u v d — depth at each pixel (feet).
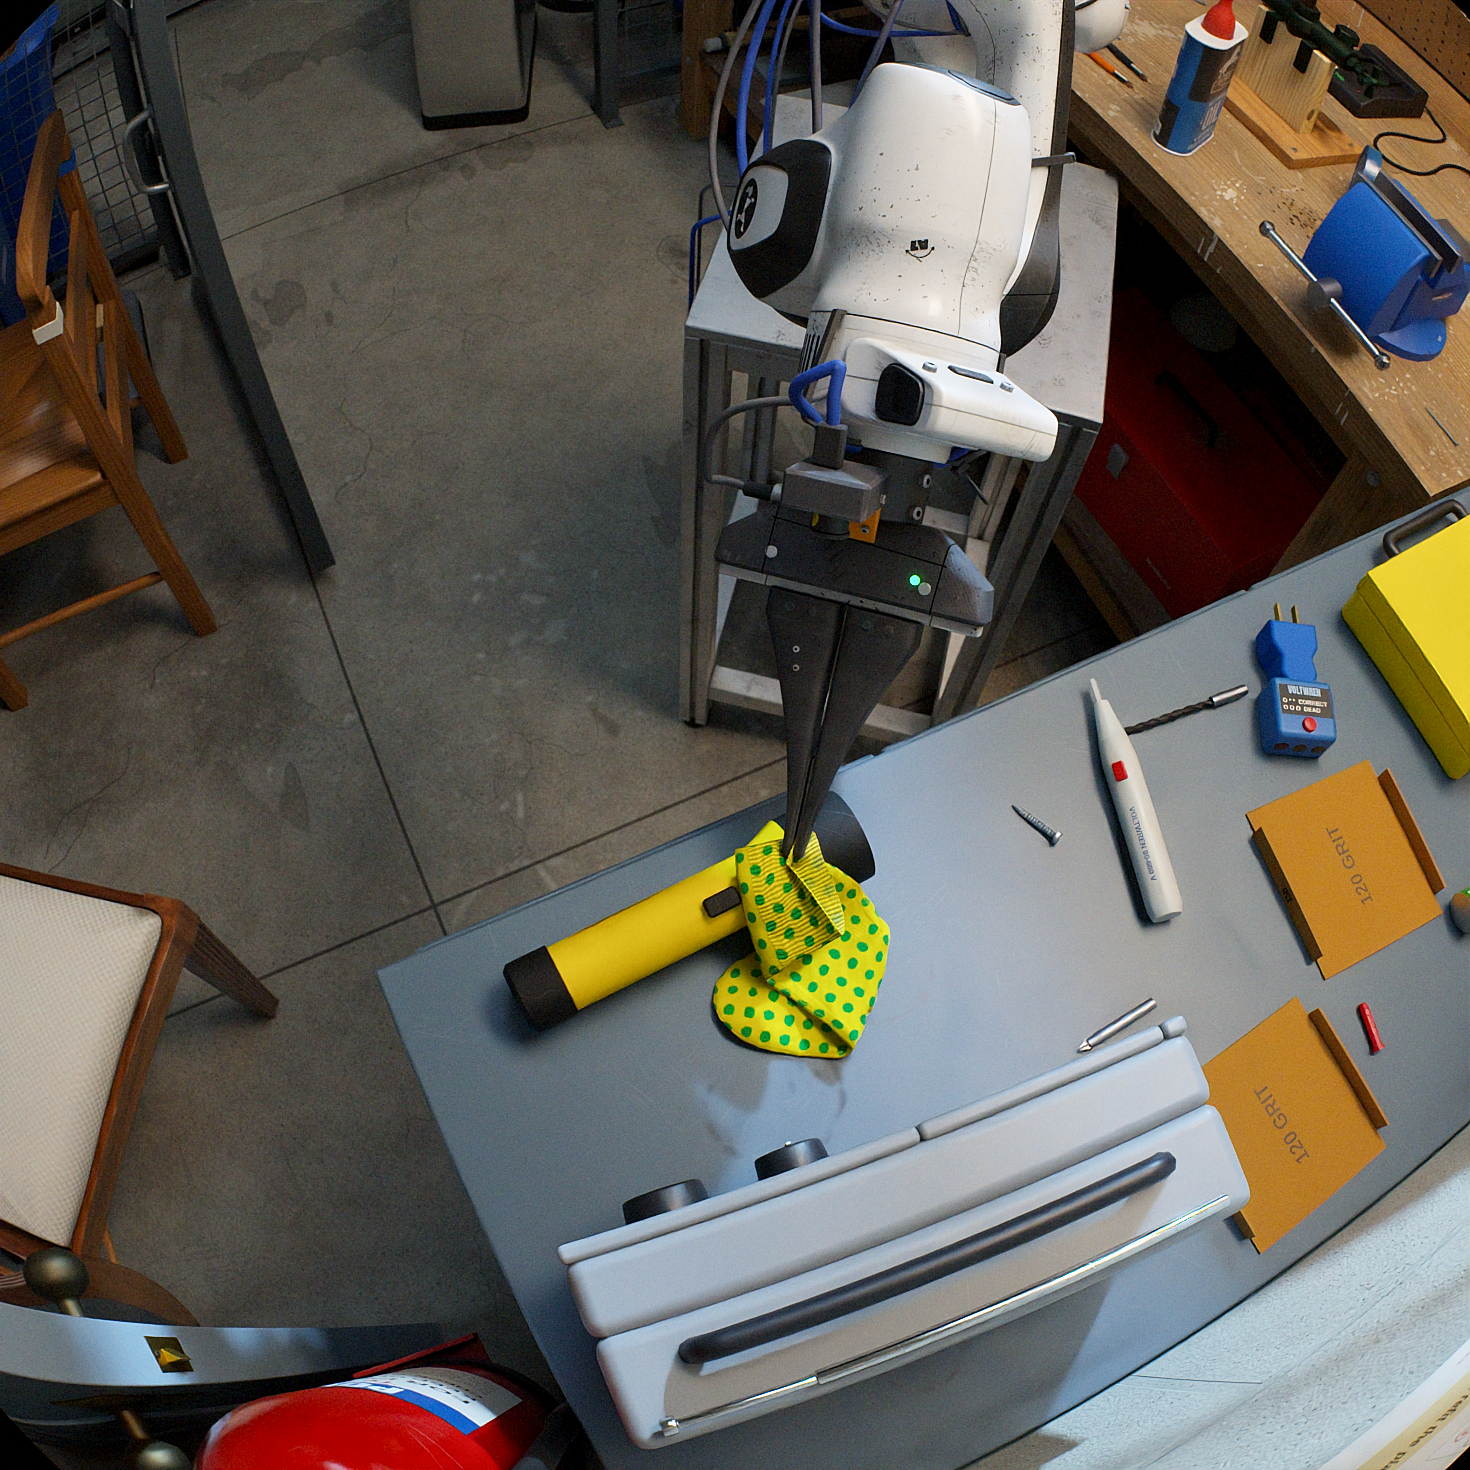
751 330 3.647
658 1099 2.029
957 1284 1.468
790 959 2.027
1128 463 5.351
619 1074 2.042
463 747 6.019
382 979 2.082
